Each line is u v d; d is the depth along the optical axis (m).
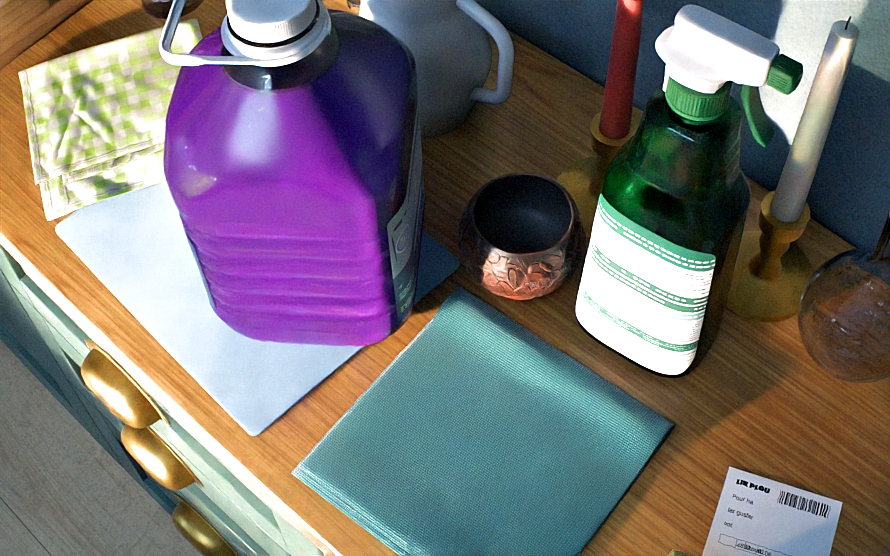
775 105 0.819
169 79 0.930
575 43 0.942
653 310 0.707
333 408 0.760
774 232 0.736
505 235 0.822
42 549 1.539
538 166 0.869
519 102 0.907
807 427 0.738
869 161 0.784
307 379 0.770
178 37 0.957
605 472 0.723
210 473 0.927
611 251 0.694
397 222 0.670
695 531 0.702
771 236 0.742
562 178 0.853
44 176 0.879
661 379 0.763
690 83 0.572
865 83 0.738
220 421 0.756
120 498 1.583
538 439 0.737
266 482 0.731
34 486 1.595
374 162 0.630
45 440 1.637
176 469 0.999
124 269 0.826
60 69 0.940
